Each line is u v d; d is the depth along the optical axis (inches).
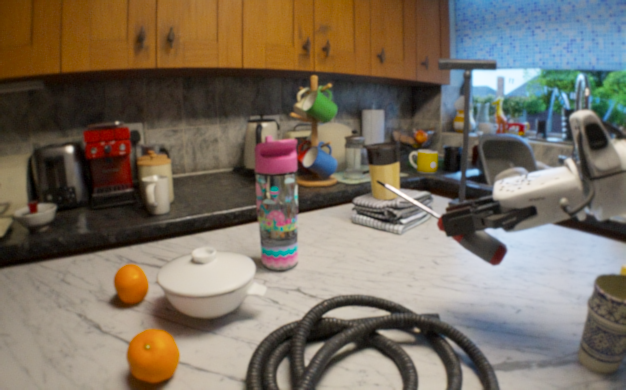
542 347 13.82
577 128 12.82
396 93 77.99
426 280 21.69
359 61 55.79
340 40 53.25
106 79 43.97
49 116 41.05
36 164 31.79
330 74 56.47
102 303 18.18
